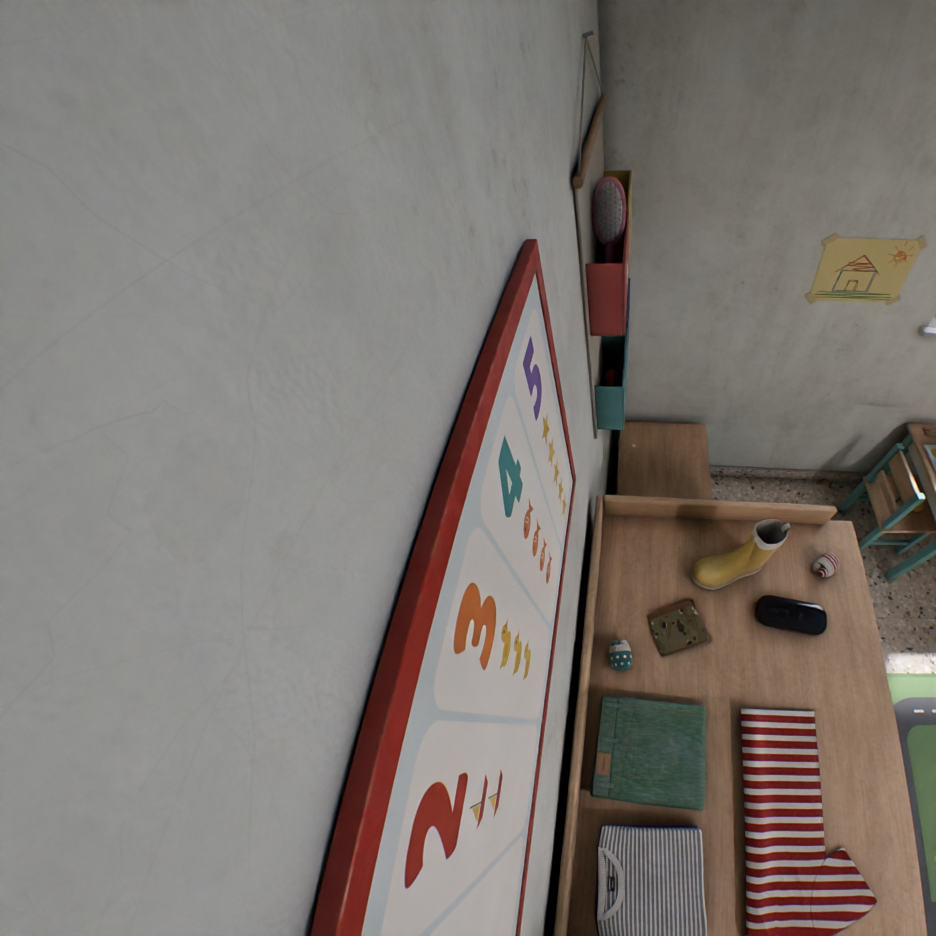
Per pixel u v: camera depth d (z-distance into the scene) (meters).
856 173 0.906
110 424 0.062
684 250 1.153
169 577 0.075
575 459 0.710
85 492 0.059
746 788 0.685
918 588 1.723
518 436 0.311
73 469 0.057
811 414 1.682
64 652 0.055
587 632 0.811
